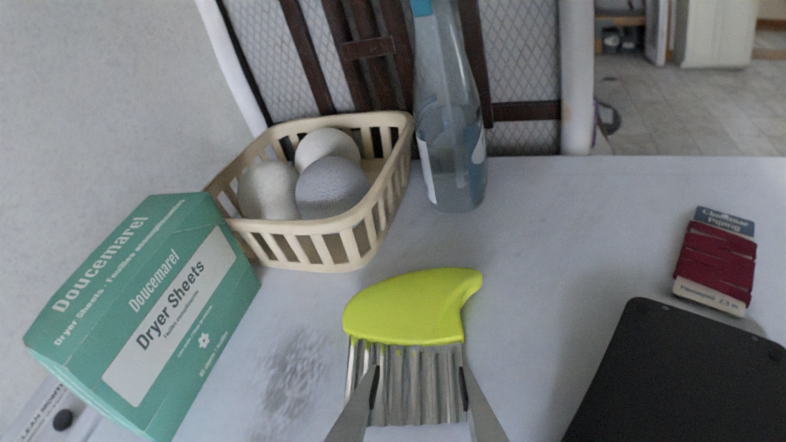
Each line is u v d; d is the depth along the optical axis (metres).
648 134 2.048
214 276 0.307
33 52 0.334
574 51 0.359
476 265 0.325
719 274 0.238
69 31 0.370
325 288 0.346
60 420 0.280
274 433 0.244
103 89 0.422
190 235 0.285
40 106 0.349
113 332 0.217
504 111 0.463
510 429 0.211
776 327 0.196
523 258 0.317
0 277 0.311
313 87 0.518
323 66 0.505
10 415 0.302
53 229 0.370
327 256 0.336
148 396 0.236
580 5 0.331
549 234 0.331
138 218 0.300
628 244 0.296
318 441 0.234
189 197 0.305
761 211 0.275
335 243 0.388
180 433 0.255
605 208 0.337
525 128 0.479
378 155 0.511
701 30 2.358
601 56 3.144
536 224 0.345
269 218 0.389
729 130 1.879
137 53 0.464
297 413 0.253
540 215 0.352
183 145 0.550
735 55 2.347
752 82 2.247
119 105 0.446
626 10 2.893
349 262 0.344
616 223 0.318
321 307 0.329
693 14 2.311
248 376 0.287
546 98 0.445
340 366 0.278
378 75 0.432
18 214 0.332
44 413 0.302
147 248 0.259
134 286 0.235
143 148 0.485
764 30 3.032
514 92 0.452
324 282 0.352
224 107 0.627
